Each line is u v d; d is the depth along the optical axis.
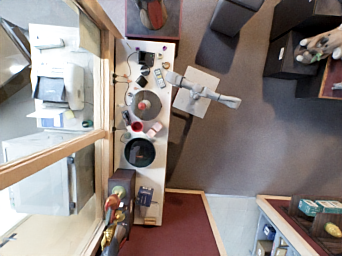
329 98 1.816
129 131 1.527
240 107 2.282
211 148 2.395
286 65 1.799
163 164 1.592
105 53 1.274
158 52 1.378
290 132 2.354
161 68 1.421
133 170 1.573
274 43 2.010
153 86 1.450
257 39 2.114
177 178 2.485
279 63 1.871
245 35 2.104
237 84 2.221
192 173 2.470
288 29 1.767
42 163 0.712
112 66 1.364
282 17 1.878
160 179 1.623
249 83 2.220
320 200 2.058
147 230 1.691
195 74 1.429
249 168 2.459
